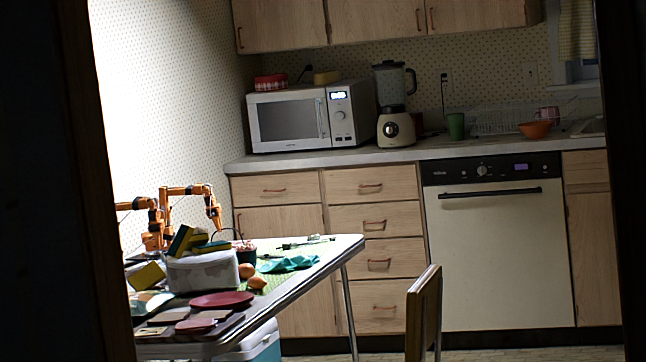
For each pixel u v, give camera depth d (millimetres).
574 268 6636
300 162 6906
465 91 7284
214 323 4541
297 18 7119
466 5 6874
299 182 6952
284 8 7129
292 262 5366
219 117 7022
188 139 6683
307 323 7049
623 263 2589
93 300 2907
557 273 6671
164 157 6441
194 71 6791
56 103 1408
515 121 6944
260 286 5054
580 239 6606
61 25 2848
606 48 2536
